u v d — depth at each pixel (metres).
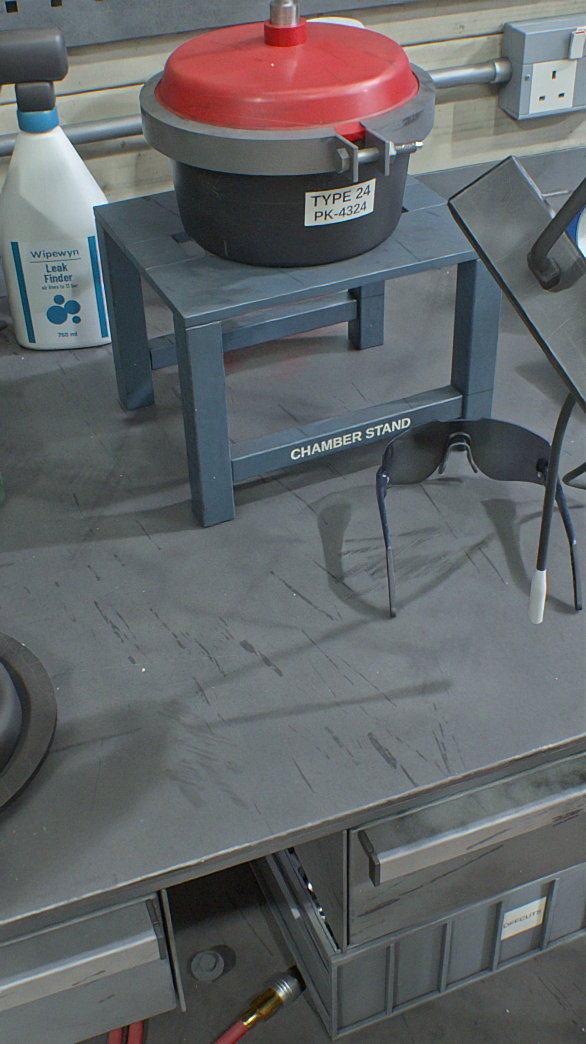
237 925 1.413
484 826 0.718
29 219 0.986
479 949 1.306
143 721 0.709
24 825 0.650
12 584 0.812
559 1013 1.312
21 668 0.724
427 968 1.284
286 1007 1.328
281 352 1.050
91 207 0.992
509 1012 1.315
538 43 1.154
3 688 0.689
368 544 0.835
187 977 1.360
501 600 0.785
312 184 0.755
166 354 0.969
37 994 0.654
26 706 0.702
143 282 1.167
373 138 0.725
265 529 0.852
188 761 0.683
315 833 0.703
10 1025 0.706
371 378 1.011
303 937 1.279
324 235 0.783
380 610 0.781
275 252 0.789
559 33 1.155
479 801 0.732
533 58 1.161
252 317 0.999
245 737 0.697
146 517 0.867
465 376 0.883
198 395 0.787
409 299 1.123
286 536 0.845
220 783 0.670
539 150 1.282
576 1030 1.295
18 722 0.688
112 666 0.746
